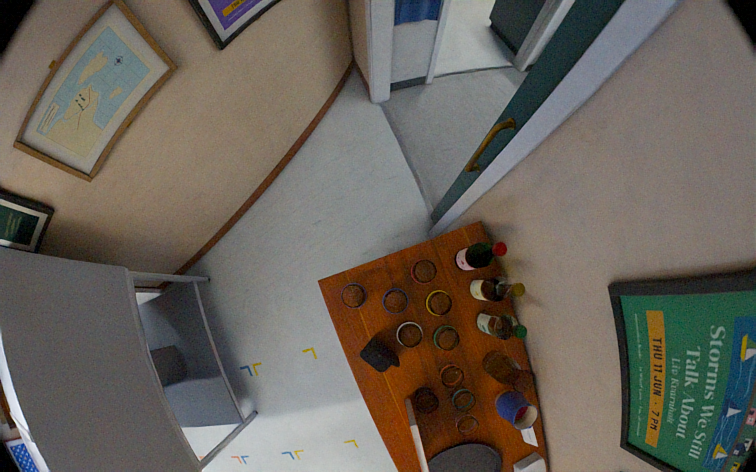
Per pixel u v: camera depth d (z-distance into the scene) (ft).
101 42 0.912
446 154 6.119
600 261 1.379
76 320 1.695
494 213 2.733
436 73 6.484
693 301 0.620
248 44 2.822
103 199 2.308
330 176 6.040
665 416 0.714
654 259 0.907
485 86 6.443
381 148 6.135
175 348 4.732
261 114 4.195
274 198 5.975
